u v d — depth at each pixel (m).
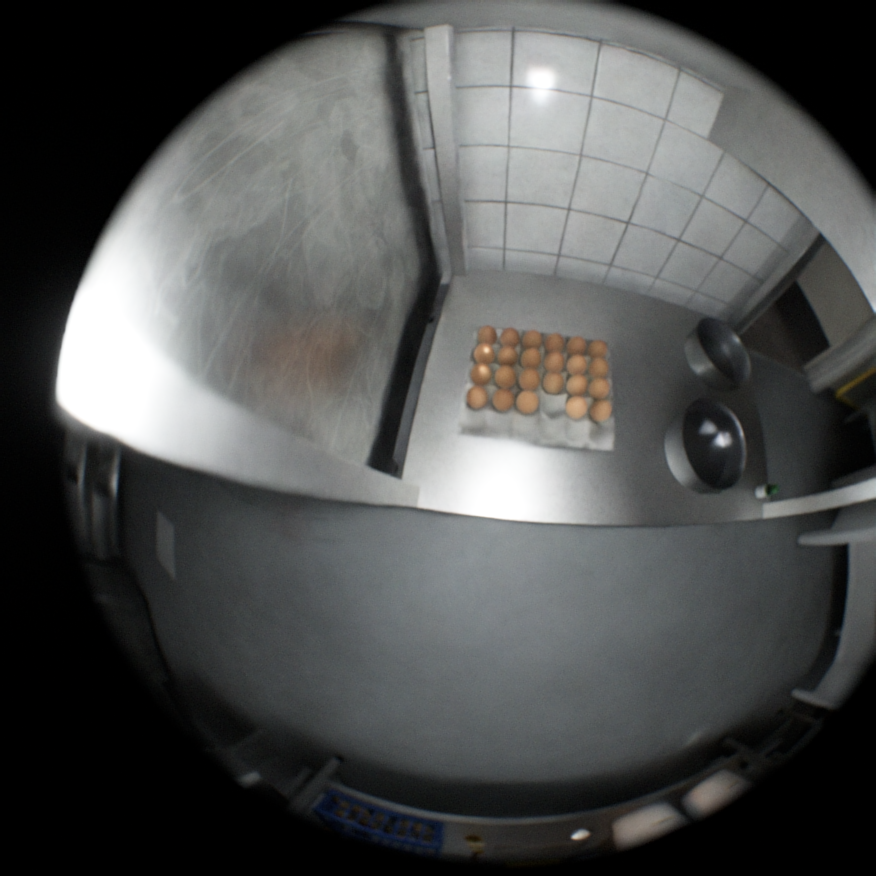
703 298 0.641
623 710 0.462
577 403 0.487
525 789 0.320
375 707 0.458
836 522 0.435
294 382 0.237
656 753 0.348
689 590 0.591
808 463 0.711
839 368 0.600
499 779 0.350
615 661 0.531
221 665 0.380
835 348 0.605
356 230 0.274
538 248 0.620
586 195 0.444
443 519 0.662
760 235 0.351
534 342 0.539
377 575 0.607
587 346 0.568
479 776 0.356
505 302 0.632
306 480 0.172
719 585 0.587
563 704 0.486
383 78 0.122
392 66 0.110
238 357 0.154
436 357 0.579
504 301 0.633
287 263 0.181
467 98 0.237
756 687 0.387
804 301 0.764
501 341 0.555
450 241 0.551
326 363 0.291
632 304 0.648
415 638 0.555
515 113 0.271
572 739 0.428
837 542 0.378
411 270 0.494
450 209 0.463
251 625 0.498
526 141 0.335
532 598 0.601
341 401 0.339
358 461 0.404
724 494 0.488
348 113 0.131
